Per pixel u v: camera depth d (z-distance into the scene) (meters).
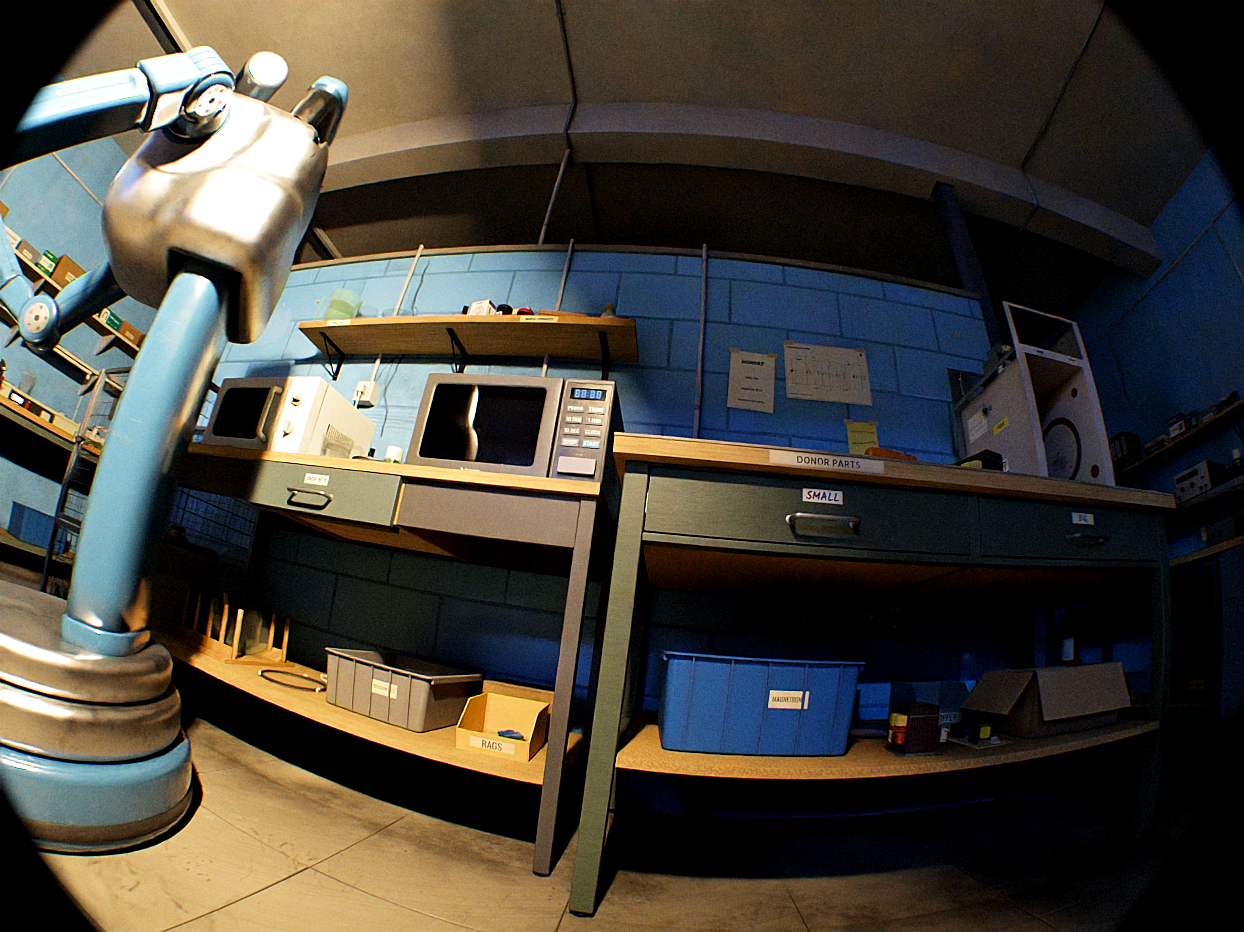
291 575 1.552
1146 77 0.944
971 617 1.308
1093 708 0.651
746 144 2.004
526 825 1.020
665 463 0.853
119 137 1.892
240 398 1.388
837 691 0.785
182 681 1.303
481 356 1.746
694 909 0.671
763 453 0.811
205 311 0.646
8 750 0.248
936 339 1.620
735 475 0.835
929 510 0.782
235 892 0.411
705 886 0.768
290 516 1.215
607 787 0.693
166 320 0.592
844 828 1.070
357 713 0.994
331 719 0.882
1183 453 1.627
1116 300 2.158
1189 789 0.601
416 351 1.756
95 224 2.013
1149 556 0.682
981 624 1.296
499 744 0.913
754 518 0.810
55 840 0.248
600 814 0.679
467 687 1.188
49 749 0.302
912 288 1.697
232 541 1.617
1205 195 1.145
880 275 1.710
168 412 0.600
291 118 0.723
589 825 0.674
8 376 1.571
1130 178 1.505
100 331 2.258
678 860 0.898
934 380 1.568
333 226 3.100
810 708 0.782
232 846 0.524
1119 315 2.148
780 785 1.220
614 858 0.888
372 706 0.989
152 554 0.624
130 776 0.405
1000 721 0.826
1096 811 0.755
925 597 1.170
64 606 0.575
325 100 0.811
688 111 2.062
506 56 1.894
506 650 1.423
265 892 0.447
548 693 1.176
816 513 0.802
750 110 2.043
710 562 0.936
